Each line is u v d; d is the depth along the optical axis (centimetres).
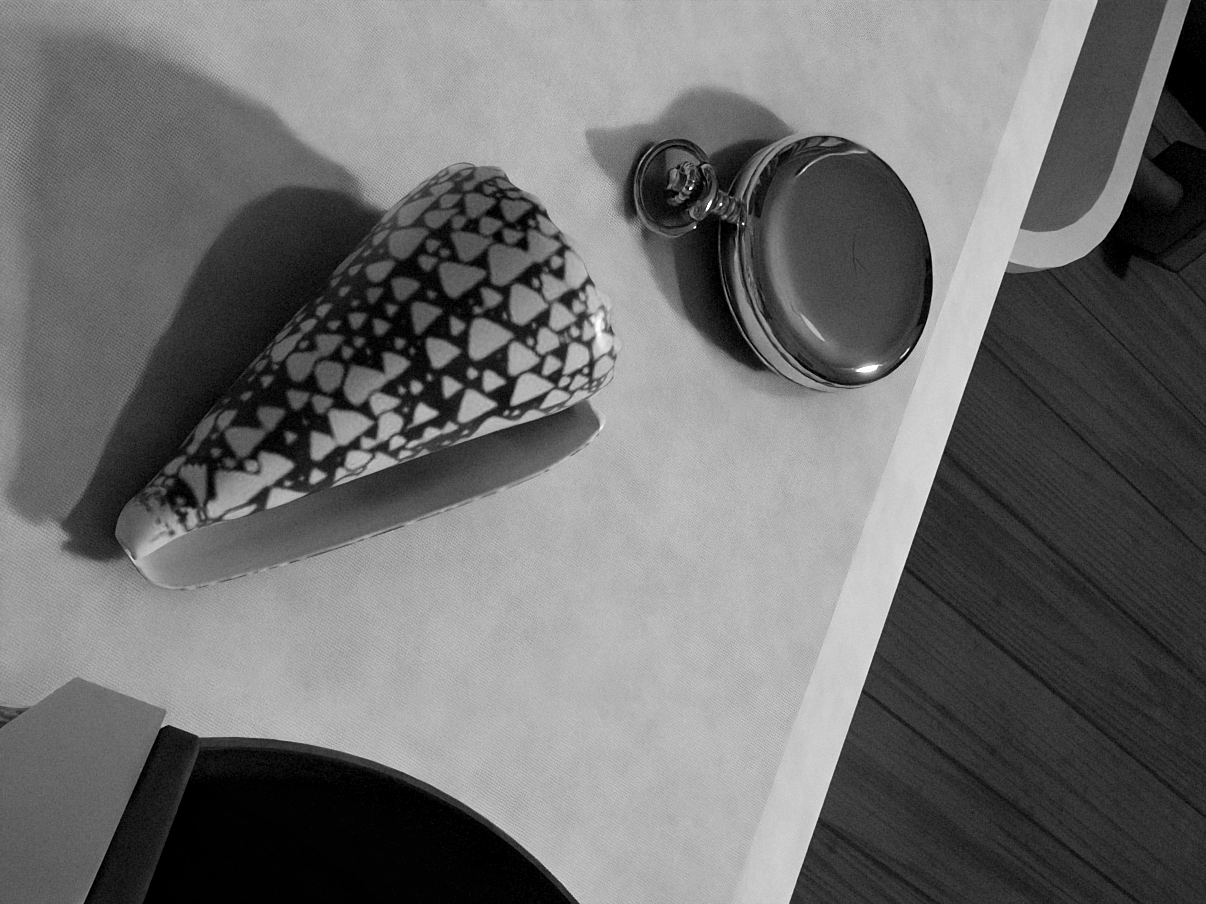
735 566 35.2
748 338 35.3
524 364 28.2
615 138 34.6
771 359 35.3
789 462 36.3
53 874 7.0
